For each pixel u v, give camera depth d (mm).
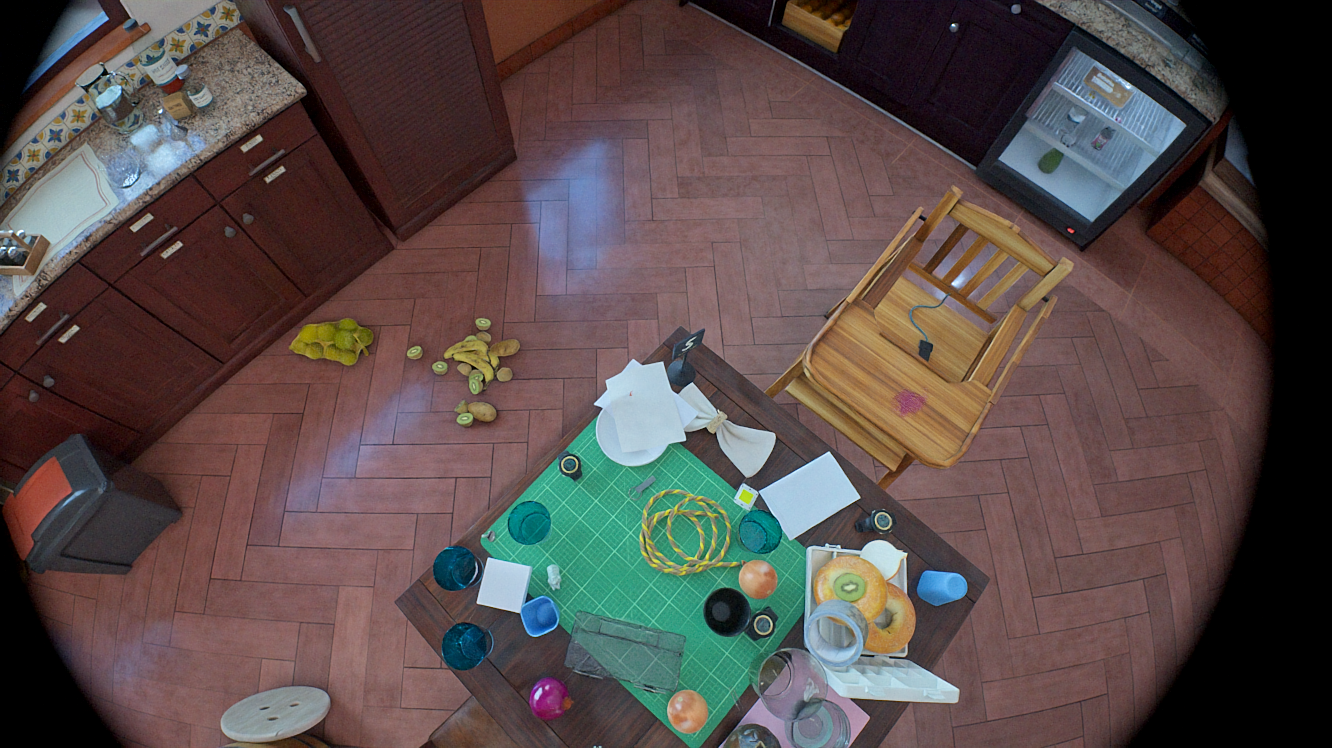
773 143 2676
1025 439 2022
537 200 2528
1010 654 1696
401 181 2193
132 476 1758
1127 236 2448
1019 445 2013
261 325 2103
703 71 2906
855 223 2464
